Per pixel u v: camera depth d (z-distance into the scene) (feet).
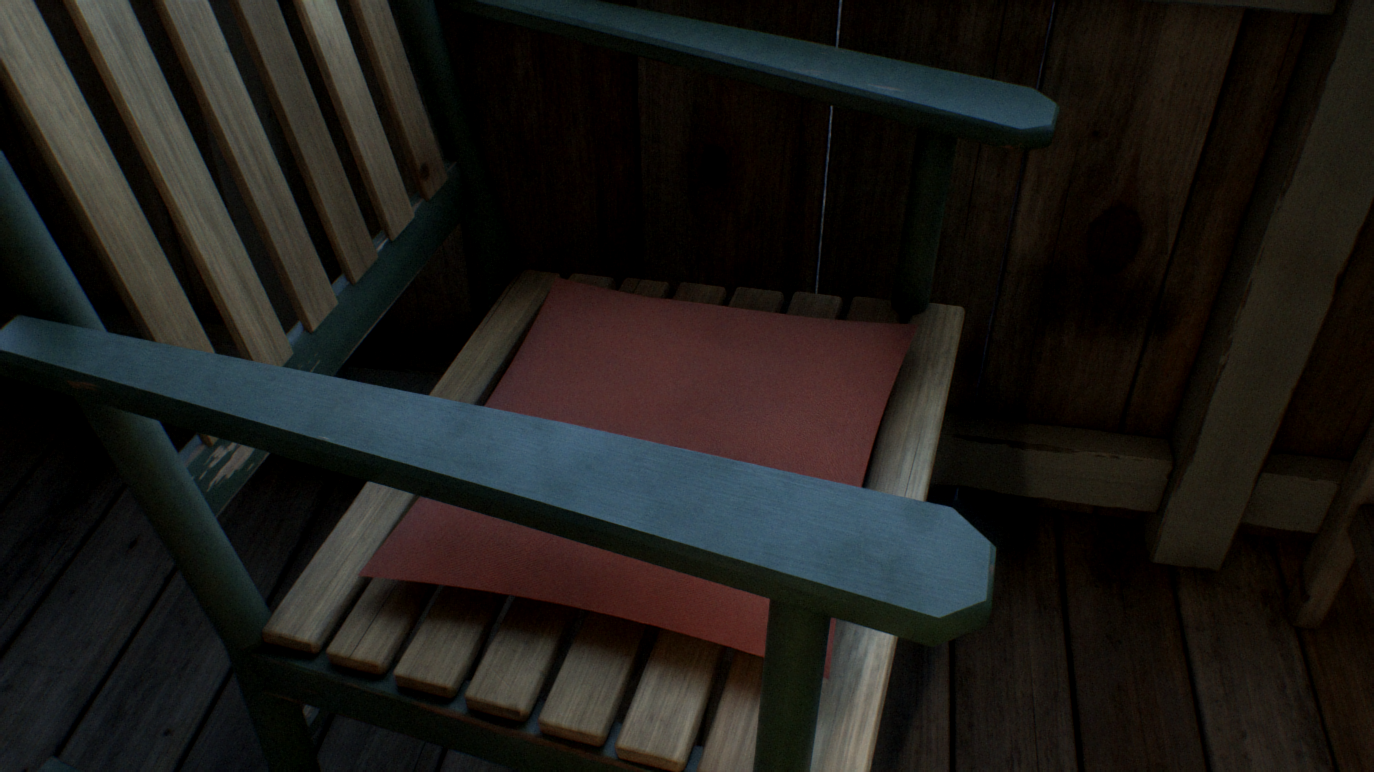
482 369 3.481
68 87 2.288
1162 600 4.587
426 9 3.370
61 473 5.050
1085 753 4.075
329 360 3.060
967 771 4.017
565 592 2.654
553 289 3.613
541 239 4.521
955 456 4.644
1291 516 4.542
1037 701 4.231
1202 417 4.244
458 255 4.637
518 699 2.563
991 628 4.475
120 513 4.879
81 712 4.164
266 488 4.994
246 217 4.415
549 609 2.753
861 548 1.897
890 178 4.108
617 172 4.281
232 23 3.920
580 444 2.039
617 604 2.618
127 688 4.234
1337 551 4.224
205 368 2.132
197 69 2.599
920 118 3.050
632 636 2.674
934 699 4.234
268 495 4.963
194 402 2.065
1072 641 4.434
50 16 4.282
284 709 2.949
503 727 2.567
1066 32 3.691
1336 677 4.322
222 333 5.023
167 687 4.239
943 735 4.122
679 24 3.312
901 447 3.092
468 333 4.877
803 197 4.213
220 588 2.661
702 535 1.899
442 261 4.669
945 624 1.805
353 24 4.095
